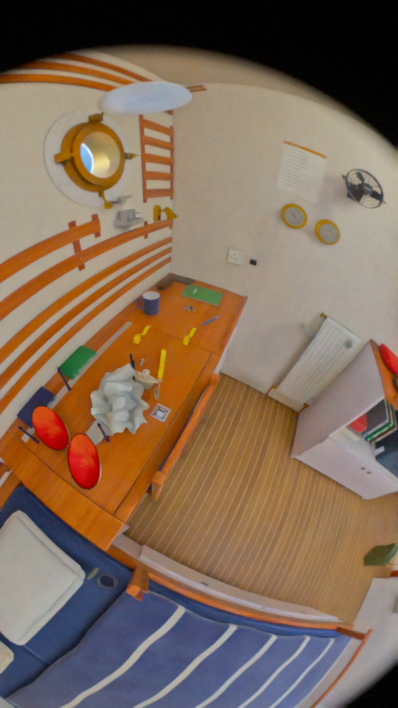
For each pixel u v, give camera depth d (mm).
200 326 883
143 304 901
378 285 432
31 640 369
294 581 816
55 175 293
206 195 656
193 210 766
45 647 360
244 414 1478
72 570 512
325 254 552
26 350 590
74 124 167
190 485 1247
